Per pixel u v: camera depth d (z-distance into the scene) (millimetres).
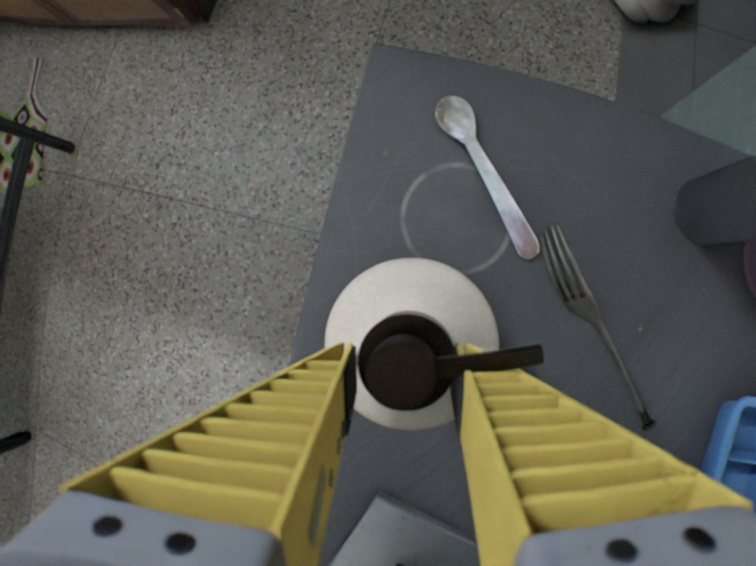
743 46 1027
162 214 1217
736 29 1030
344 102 1161
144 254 1222
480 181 290
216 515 66
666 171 275
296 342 302
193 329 1199
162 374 1210
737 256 267
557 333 283
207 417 91
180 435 82
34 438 1277
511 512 61
